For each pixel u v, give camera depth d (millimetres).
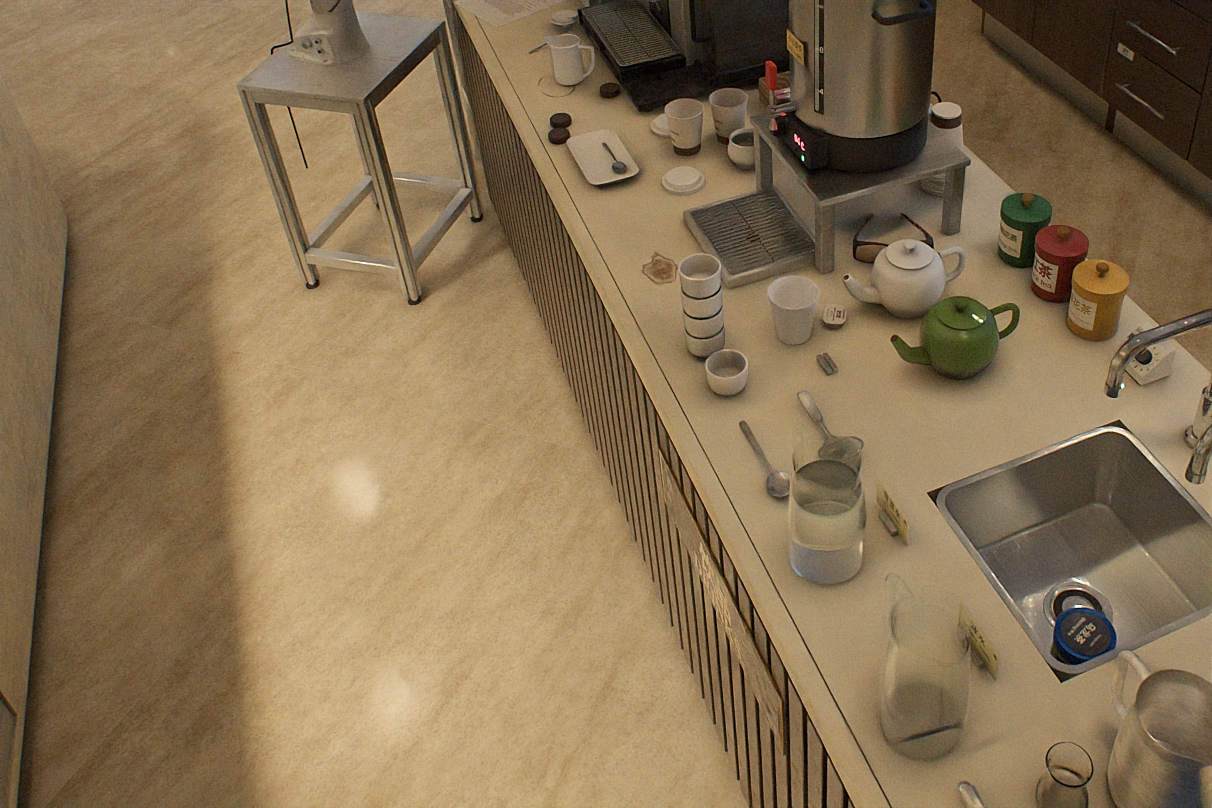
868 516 1698
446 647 2565
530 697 2463
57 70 4777
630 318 2065
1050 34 4275
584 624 2603
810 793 1626
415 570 2733
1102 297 1924
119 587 2716
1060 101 4373
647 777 2317
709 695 2215
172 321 3480
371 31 3406
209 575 2736
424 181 3801
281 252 3741
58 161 4215
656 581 2477
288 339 3402
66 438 3104
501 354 3326
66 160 4219
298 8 5188
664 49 2744
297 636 2597
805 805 1693
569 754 2360
